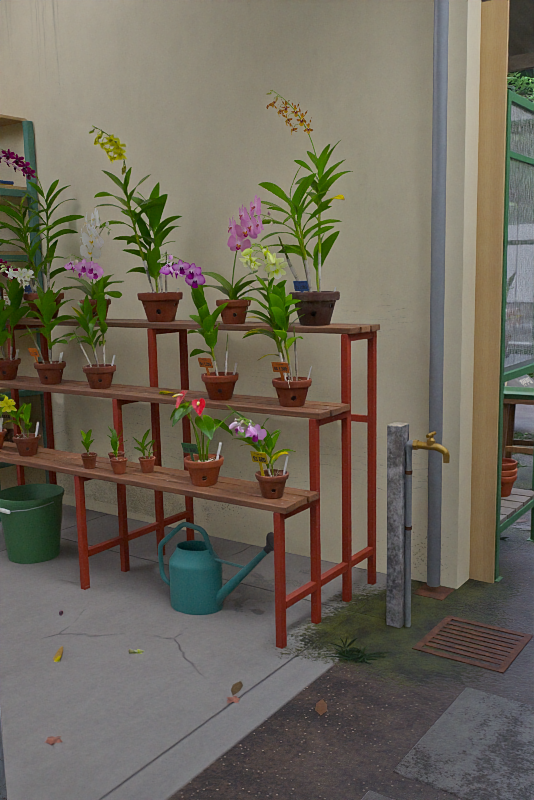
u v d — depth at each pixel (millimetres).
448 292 2720
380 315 2879
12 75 3804
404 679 2232
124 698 2161
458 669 2283
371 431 2825
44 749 1934
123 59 3397
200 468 2563
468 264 2718
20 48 3747
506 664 2299
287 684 2217
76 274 3747
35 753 1918
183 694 2175
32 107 3757
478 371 2822
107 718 2064
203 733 1988
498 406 2808
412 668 2293
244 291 3208
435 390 2699
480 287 2775
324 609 2707
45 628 2603
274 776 1813
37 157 3786
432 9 2615
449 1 2580
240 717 2057
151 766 1858
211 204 3240
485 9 2633
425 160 2701
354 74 2804
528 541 3345
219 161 3187
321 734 1975
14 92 3813
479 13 2633
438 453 2733
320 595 2596
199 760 1878
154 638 2515
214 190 3222
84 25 3496
